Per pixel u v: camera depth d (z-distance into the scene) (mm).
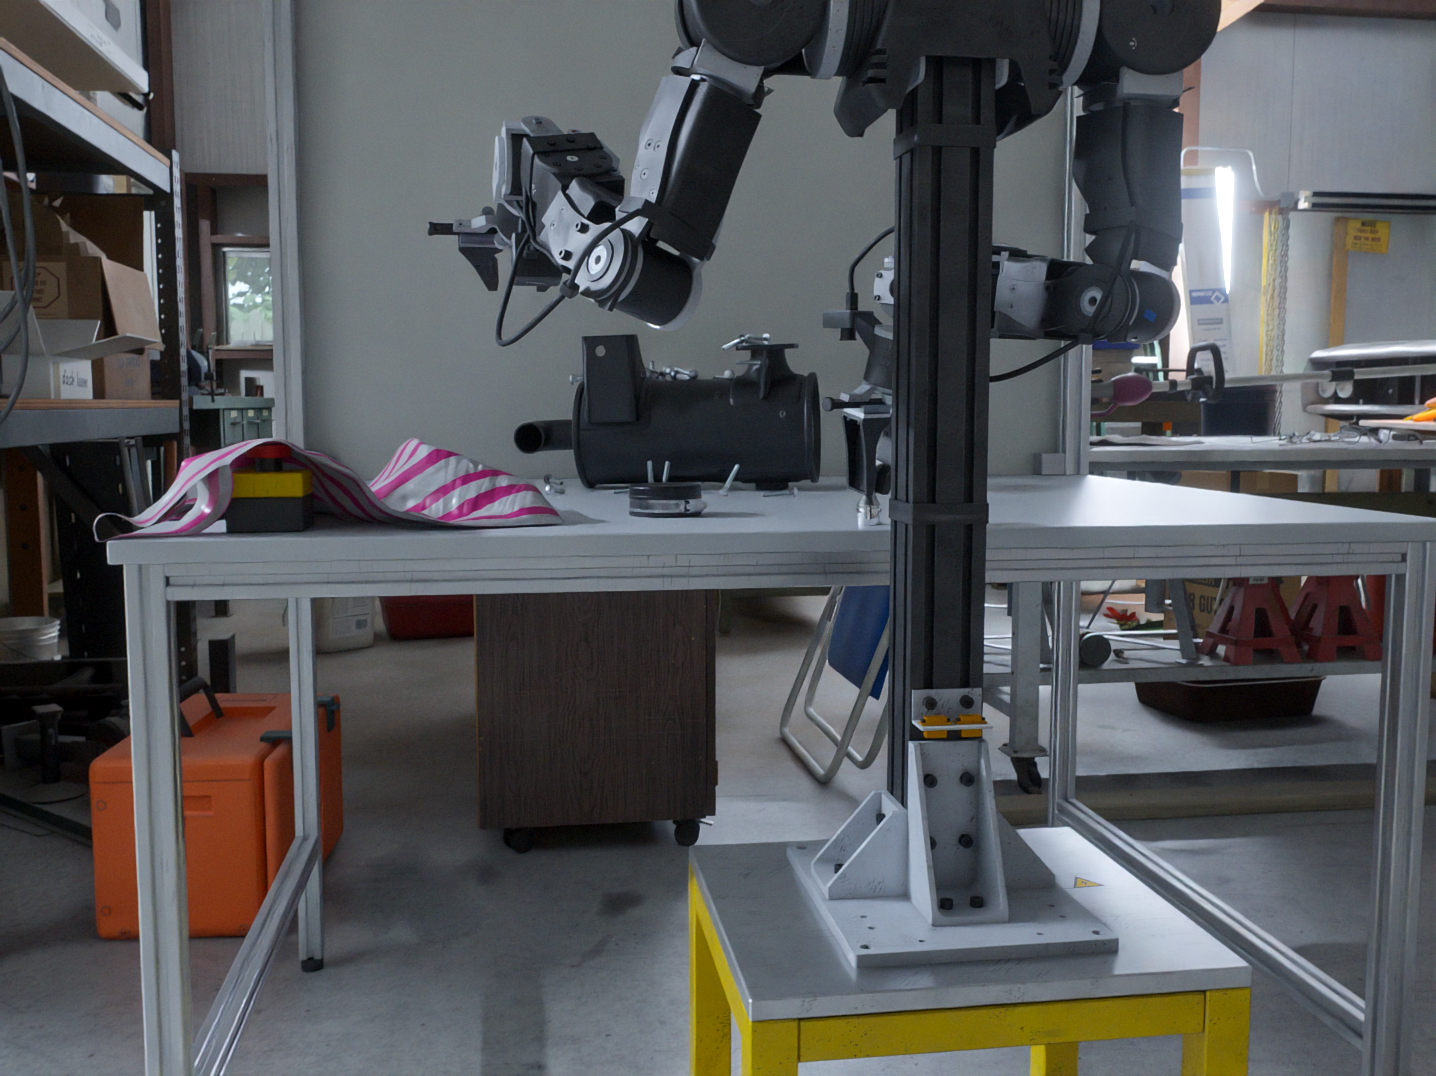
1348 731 3542
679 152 975
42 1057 1777
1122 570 1285
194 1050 1350
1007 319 1104
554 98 2014
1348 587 3361
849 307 1278
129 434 2968
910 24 963
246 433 5889
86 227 3305
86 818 2801
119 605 3544
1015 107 1076
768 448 1732
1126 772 3149
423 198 2000
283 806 2183
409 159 1991
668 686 2558
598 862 2532
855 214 2102
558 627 2514
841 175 2092
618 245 980
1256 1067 1750
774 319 2098
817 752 3329
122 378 3098
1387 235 9052
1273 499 1617
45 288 2920
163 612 1153
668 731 2567
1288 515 1387
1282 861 2537
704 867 1147
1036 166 2139
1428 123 9070
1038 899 1046
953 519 1028
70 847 2618
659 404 1756
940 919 993
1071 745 2199
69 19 2600
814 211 2091
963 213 1008
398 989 1984
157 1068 1191
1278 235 8993
